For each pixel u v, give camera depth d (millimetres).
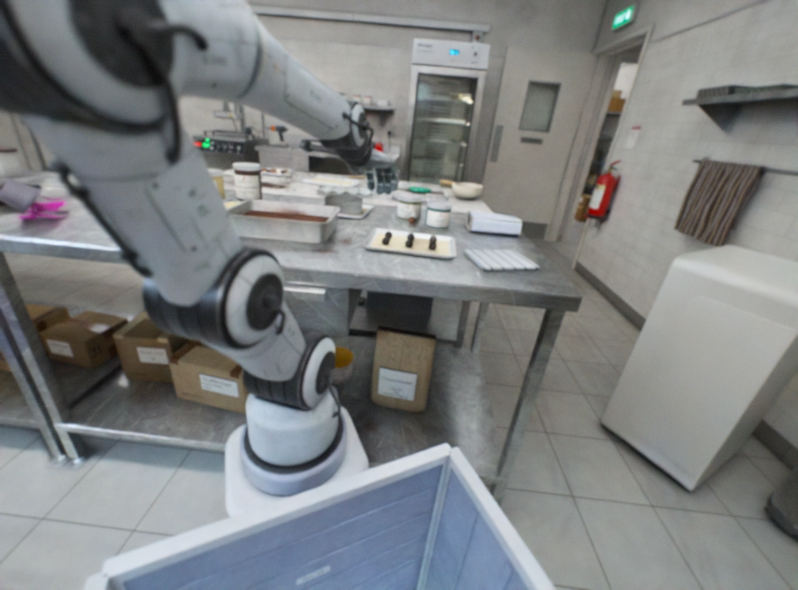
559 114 3868
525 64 3681
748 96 1601
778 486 1426
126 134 227
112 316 1553
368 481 581
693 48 2309
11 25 161
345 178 2144
